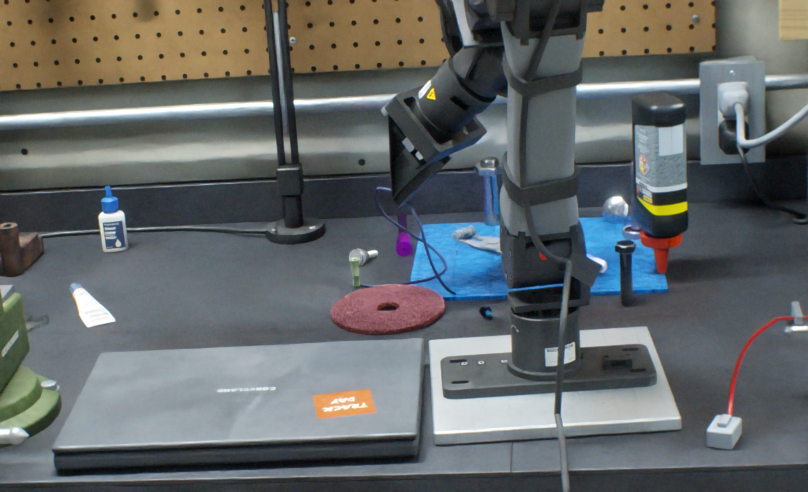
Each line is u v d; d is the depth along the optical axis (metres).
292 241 1.970
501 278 1.797
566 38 1.349
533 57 1.357
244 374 1.557
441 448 1.438
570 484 1.384
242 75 1.995
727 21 1.930
